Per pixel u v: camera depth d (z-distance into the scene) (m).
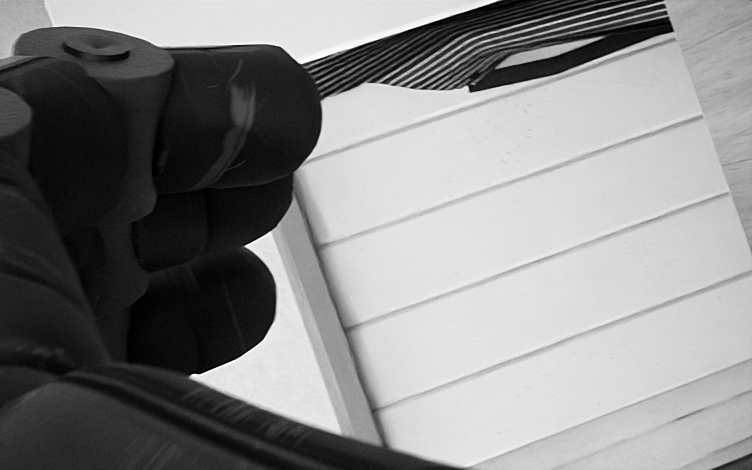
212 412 0.055
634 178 1.501
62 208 0.096
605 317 1.487
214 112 0.110
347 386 1.404
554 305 1.478
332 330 1.405
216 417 0.055
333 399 1.439
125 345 0.142
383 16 0.382
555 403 1.471
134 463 0.052
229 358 0.151
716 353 1.506
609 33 1.460
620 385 1.485
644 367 1.491
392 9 0.383
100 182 0.100
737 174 0.482
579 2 1.432
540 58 1.491
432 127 1.466
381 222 1.452
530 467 1.488
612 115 1.501
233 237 0.136
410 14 0.382
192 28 0.379
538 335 1.473
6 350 0.063
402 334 1.447
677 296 1.505
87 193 0.099
